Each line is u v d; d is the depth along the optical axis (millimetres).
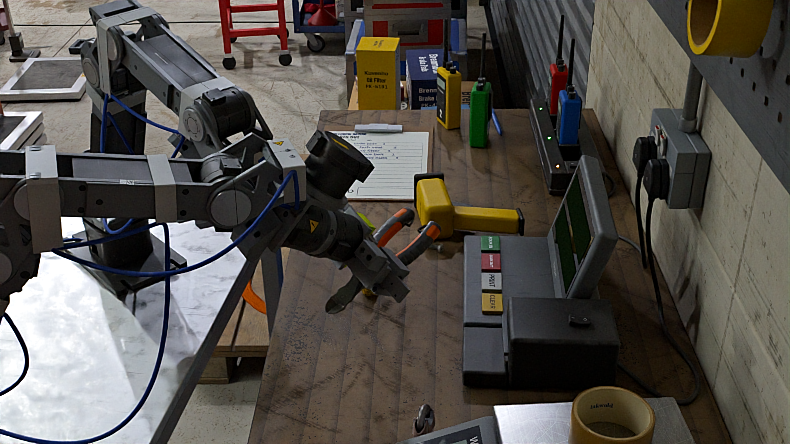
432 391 1205
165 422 1180
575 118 1706
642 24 1561
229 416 2501
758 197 1034
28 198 849
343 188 976
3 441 1139
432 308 1365
